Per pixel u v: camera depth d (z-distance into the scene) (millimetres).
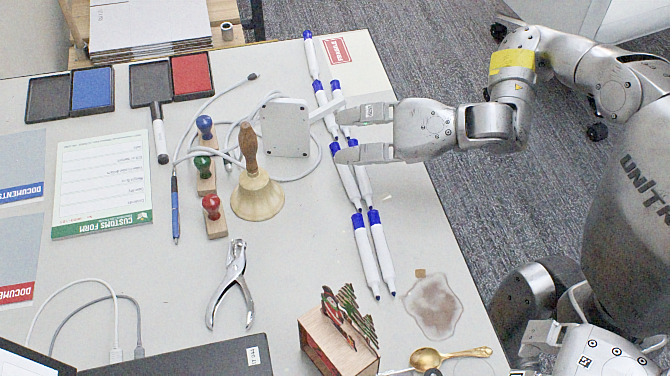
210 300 812
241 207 907
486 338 791
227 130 1025
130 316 813
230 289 837
